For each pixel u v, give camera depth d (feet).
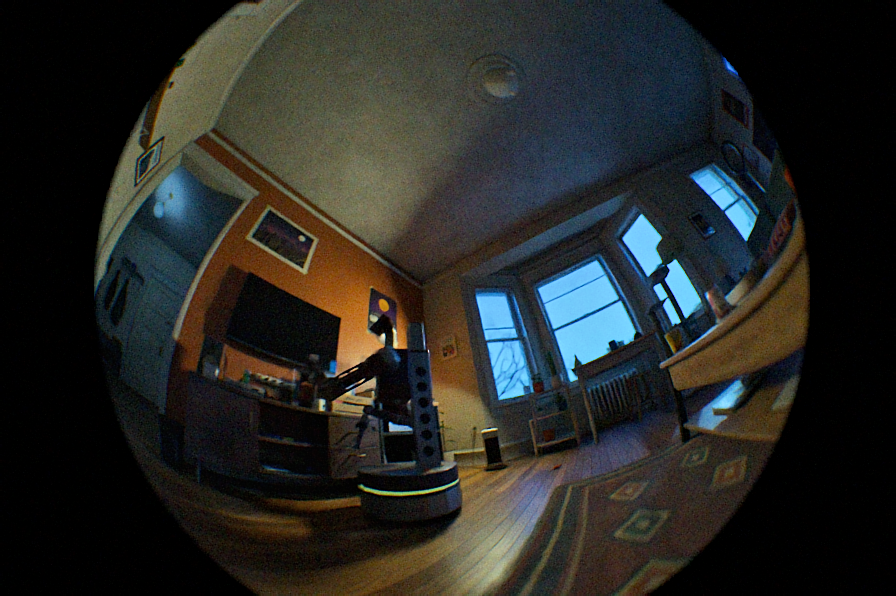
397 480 2.242
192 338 2.300
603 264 9.547
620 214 8.150
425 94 4.825
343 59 3.290
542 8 2.090
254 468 1.717
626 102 4.462
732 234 3.349
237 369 3.134
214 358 2.246
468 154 6.726
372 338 7.439
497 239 10.270
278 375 4.035
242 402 2.178
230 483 1.373
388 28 2.771
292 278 5.463
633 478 1.490
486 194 8.182
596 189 8.131
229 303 3.463
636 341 4.777
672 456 1.323
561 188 8.112
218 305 3.165
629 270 7.938
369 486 2.237
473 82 4.597
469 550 1.165
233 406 1.994
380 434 4.349
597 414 6.357
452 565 0.903
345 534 1.342
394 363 3.266
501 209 8.856
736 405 0.635
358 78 3.963
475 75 4.395
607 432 5.076
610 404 6.203
